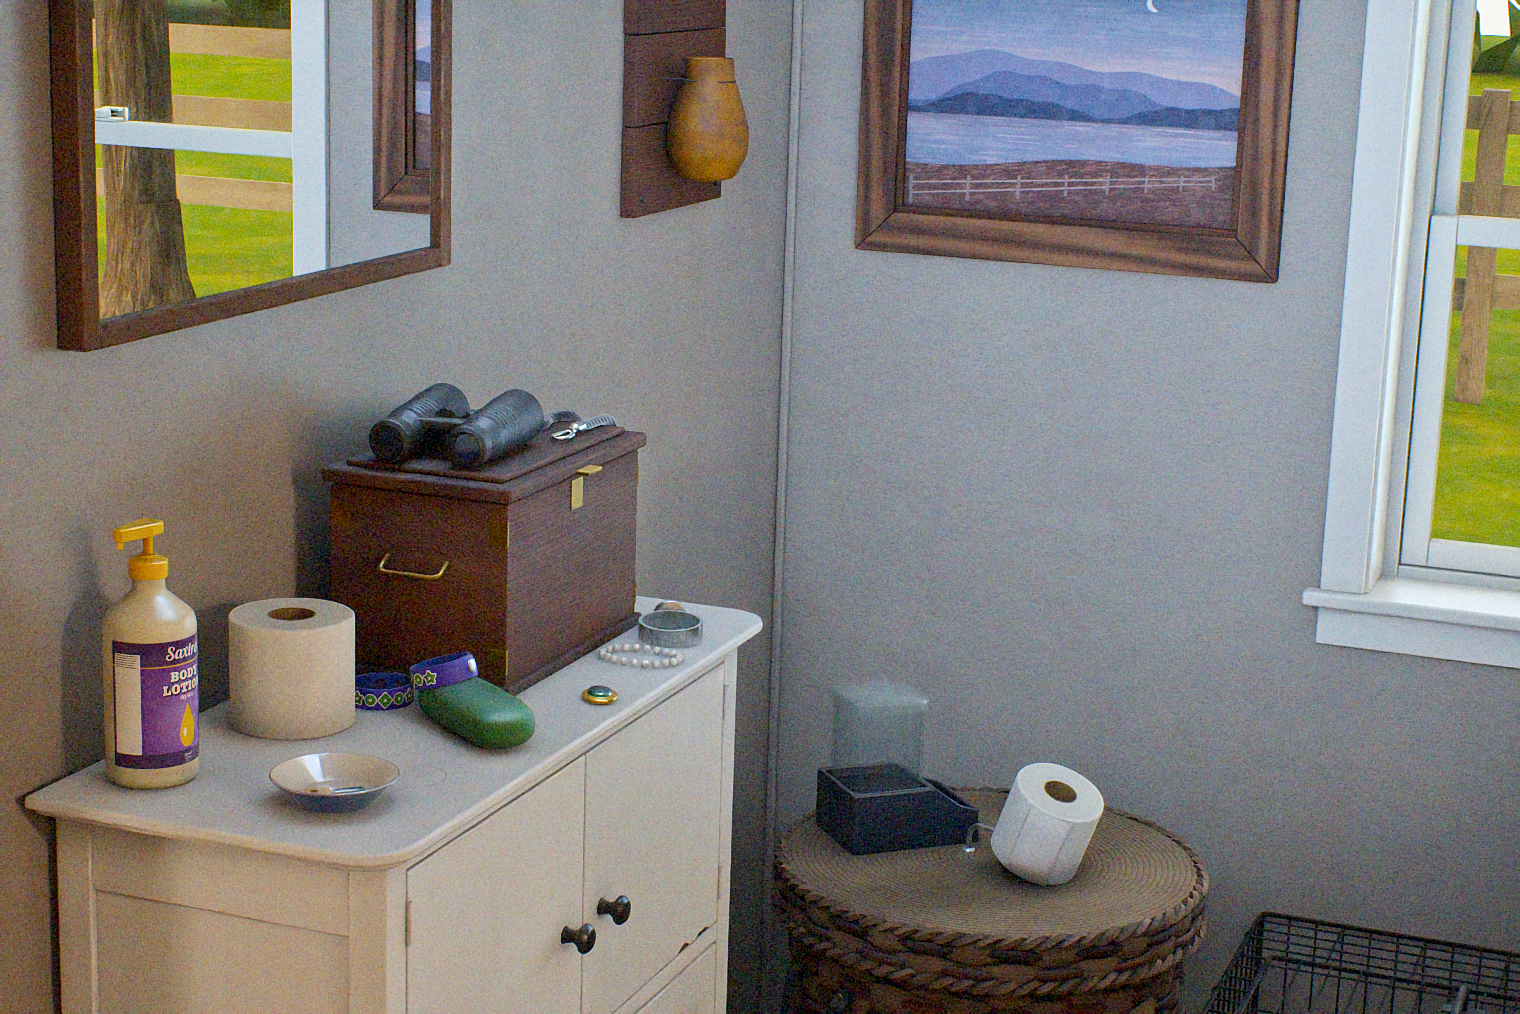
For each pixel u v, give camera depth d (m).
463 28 2.801
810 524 3.846
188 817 2.176
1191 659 3.675
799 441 3.827
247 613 2.408
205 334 2.408
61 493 2.231
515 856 2.370
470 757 2.349
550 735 2.417
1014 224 3.618
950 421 3.736
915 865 3.327
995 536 3.745
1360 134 3.437
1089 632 3.722
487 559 2.500
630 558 2.765
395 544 2.534
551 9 2.990
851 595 3.845
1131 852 3.397
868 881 3.267
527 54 2.947
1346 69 3.440
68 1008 2.292
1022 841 3.247
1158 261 3.555
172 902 2.231
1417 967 3.643
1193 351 3.588
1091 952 3.122
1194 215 3.539
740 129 3.244
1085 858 3.370
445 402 2.603
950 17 3.609
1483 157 10.240
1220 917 3.734
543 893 2.436
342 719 2.406
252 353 2.485
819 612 3.869
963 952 3.111
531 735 2.372
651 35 3.208
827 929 3.213
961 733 3.824
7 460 2.157
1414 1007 3.348
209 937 2.229
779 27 3.651
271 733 2.378
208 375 2.420
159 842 2.224
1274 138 3.466
